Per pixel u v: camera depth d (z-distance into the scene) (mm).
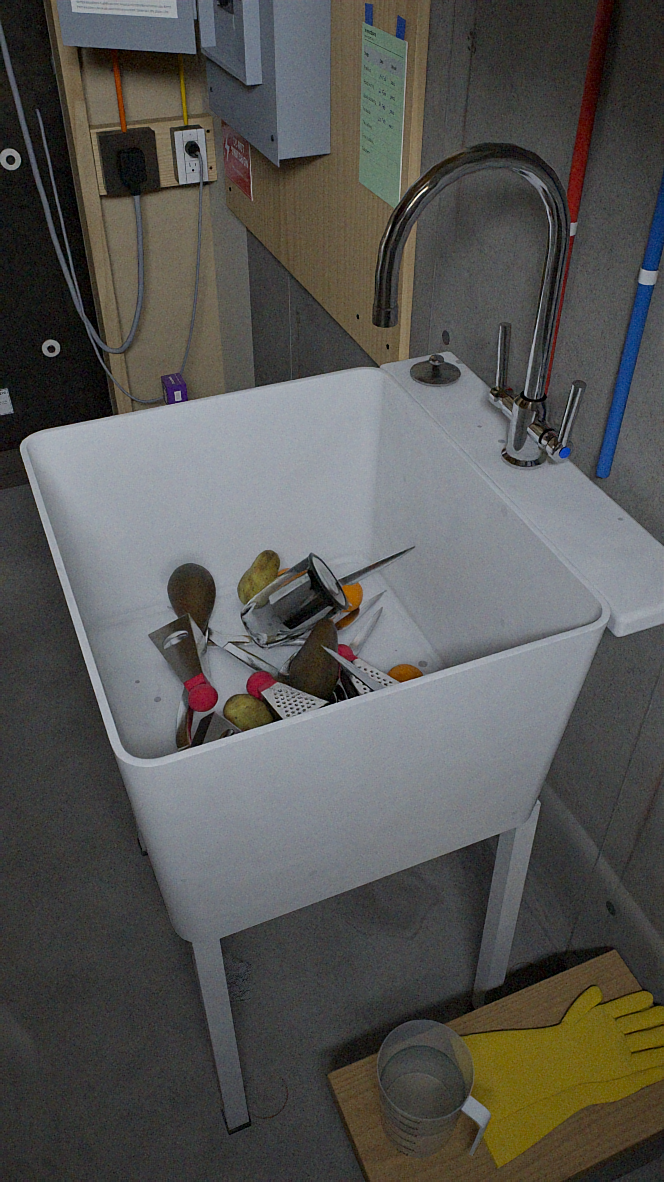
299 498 1357
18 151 2199
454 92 1181
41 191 2215
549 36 985
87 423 1165
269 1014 1476
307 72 1439
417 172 1310
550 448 1028
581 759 1314
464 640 1210
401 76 1249
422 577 1288
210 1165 1315
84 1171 1308
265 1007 1485
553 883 1499
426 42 1205
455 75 1169
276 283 2015
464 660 1222
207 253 2411
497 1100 1152
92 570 1289
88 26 1665
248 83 1468
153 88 2124
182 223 2339
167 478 1253
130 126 2072
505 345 1081
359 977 1522
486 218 1187
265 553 1307
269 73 1437
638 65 878
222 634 1314
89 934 1576
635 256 950
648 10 849
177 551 1326
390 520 1347
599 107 942
